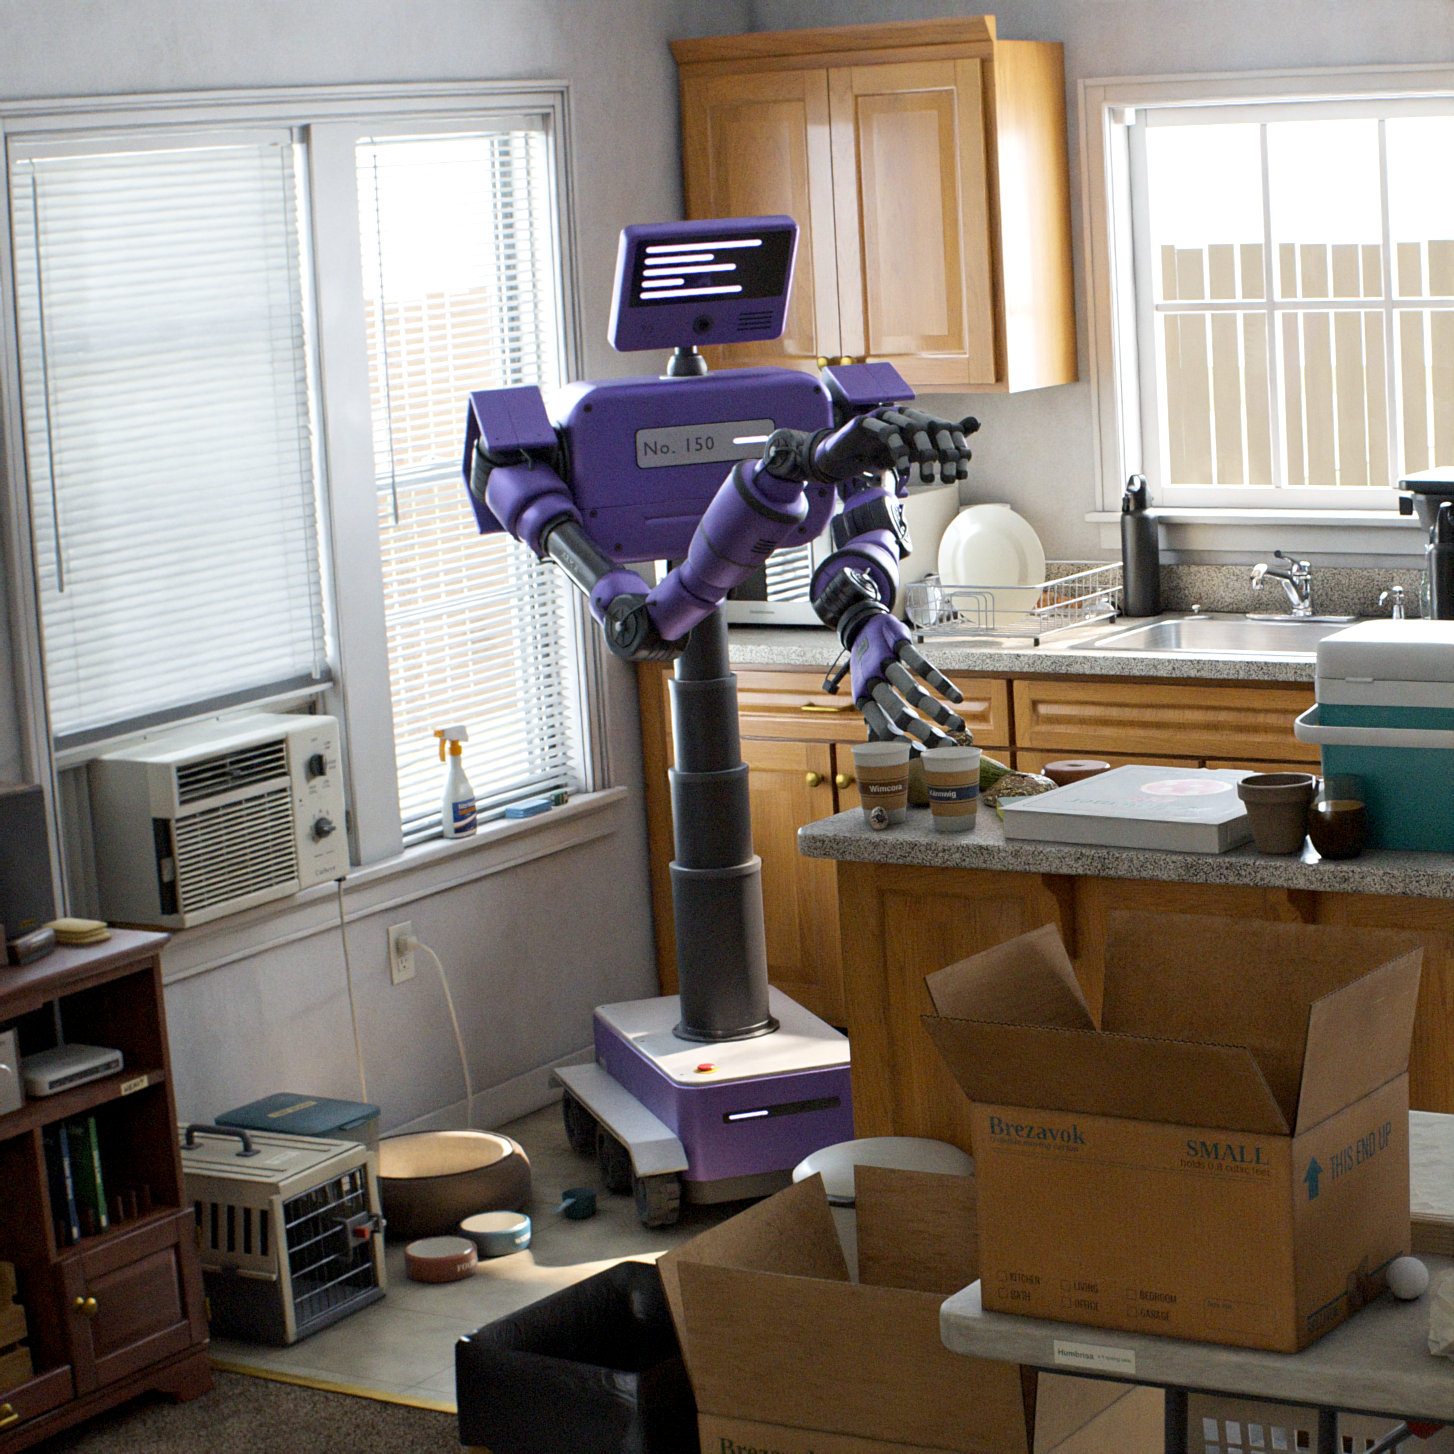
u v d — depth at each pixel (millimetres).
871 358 7204
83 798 5945
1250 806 4790
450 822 6744
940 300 7102
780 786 7185
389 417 6537
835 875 7162
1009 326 7074
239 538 6201
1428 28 6836
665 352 7352
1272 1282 3302
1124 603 7282
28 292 5660
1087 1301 3410
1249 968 3577
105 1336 5212
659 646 5871
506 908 6964
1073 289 7313
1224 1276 3327
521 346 6919
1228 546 7262
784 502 5675
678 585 5784
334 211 6326
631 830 7345
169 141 5931
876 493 6042
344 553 6426
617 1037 6569
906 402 7564
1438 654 4701
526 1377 4281
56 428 5749
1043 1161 3403
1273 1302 3306
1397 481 6605
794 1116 6259
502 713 6958
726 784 6384
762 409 6239
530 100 6839
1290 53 6984
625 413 6140
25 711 5673
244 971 6250
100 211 5804
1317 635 7045
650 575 7354
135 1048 5362
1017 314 7102
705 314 6174
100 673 5892
